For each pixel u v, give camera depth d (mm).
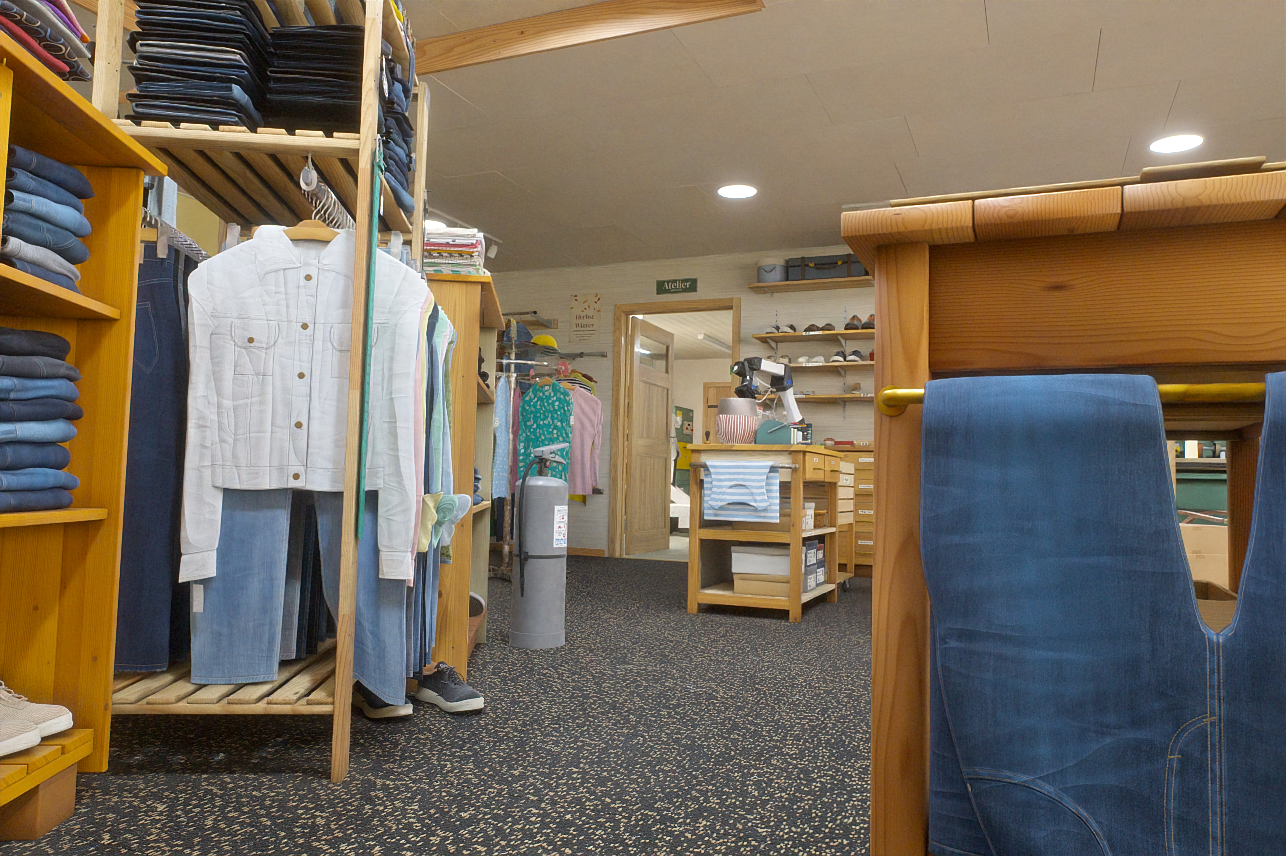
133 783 1772
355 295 1866
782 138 4840
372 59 1899
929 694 988
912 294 982
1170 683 802
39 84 1370
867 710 2507
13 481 1450
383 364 1939
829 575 4858
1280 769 765
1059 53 3832
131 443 1945
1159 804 799
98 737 1664
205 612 1910
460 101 4468
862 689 2769
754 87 4231
